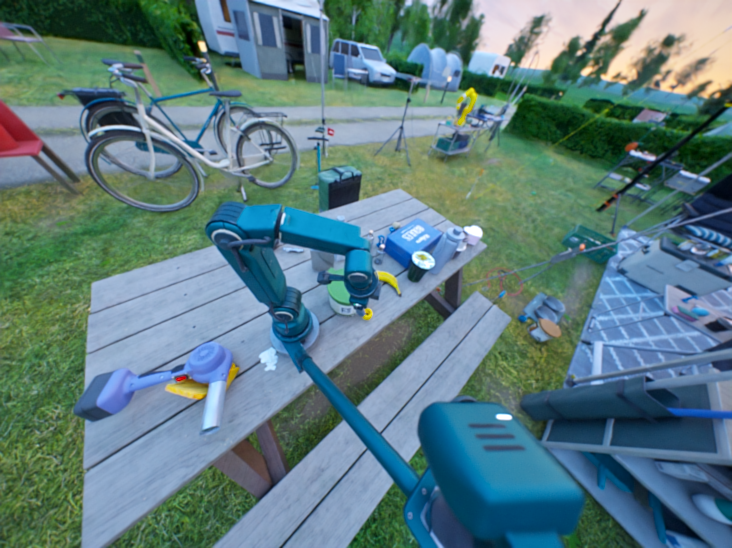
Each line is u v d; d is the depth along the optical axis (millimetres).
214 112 2236
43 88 3730
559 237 2673
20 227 1622
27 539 721
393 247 856
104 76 4901
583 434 931
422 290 802
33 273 1370
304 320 501
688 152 4477
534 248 2391
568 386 1348
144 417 448
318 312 676
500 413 161
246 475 542
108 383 401
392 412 762
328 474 630
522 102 6298
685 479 760
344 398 325
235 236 255
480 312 1132
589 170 5083
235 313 635
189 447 426
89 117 1761
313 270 795
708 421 652
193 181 1941
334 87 8730
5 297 1254
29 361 1054
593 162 5729
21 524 739
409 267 861
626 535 926
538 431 1155
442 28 34766
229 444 437
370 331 656
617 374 1127
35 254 1465
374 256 902
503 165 4478
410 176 3370
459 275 1056
